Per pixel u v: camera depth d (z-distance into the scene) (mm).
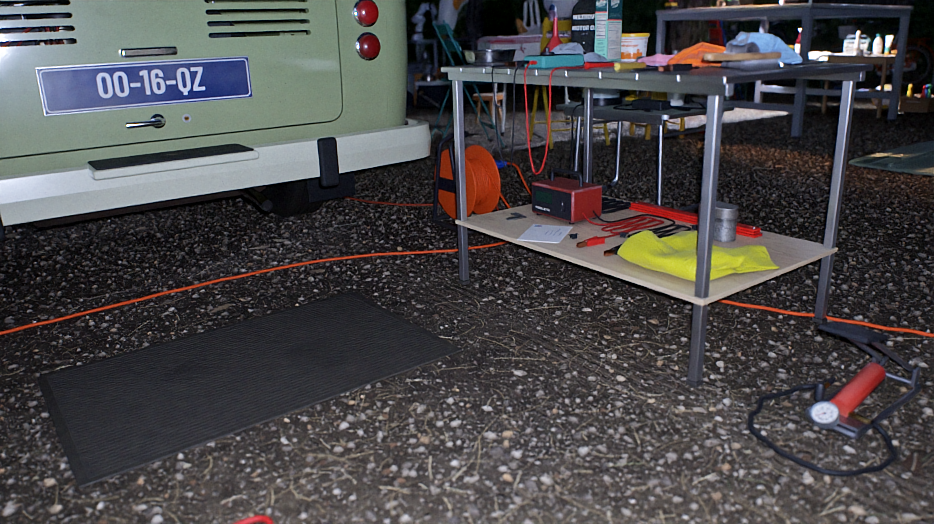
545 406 1421
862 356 1582
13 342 1794
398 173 3881
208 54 1847
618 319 1829
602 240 1777
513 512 1103
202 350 1689
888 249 2335
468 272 2102
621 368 1564
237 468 1237
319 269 2279
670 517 1077
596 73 1473
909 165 3638
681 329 1759
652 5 11629
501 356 1640
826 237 1688
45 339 1806
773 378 1498
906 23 5229
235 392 1483
